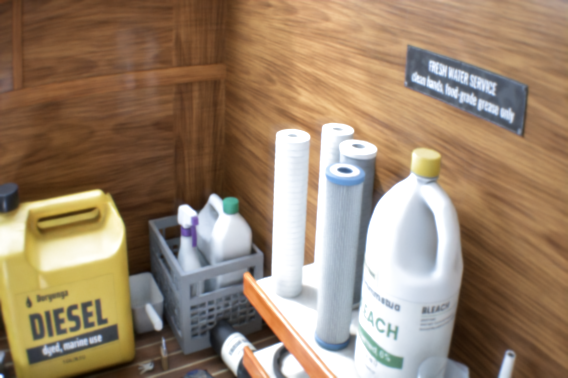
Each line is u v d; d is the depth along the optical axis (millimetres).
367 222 924
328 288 835
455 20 755
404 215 701
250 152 1446
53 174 1329
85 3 1259
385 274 709
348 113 1030
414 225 709
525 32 640
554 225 632
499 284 732
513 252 704
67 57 1271
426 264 712
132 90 1399
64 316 1104
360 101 992
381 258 712
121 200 1464
